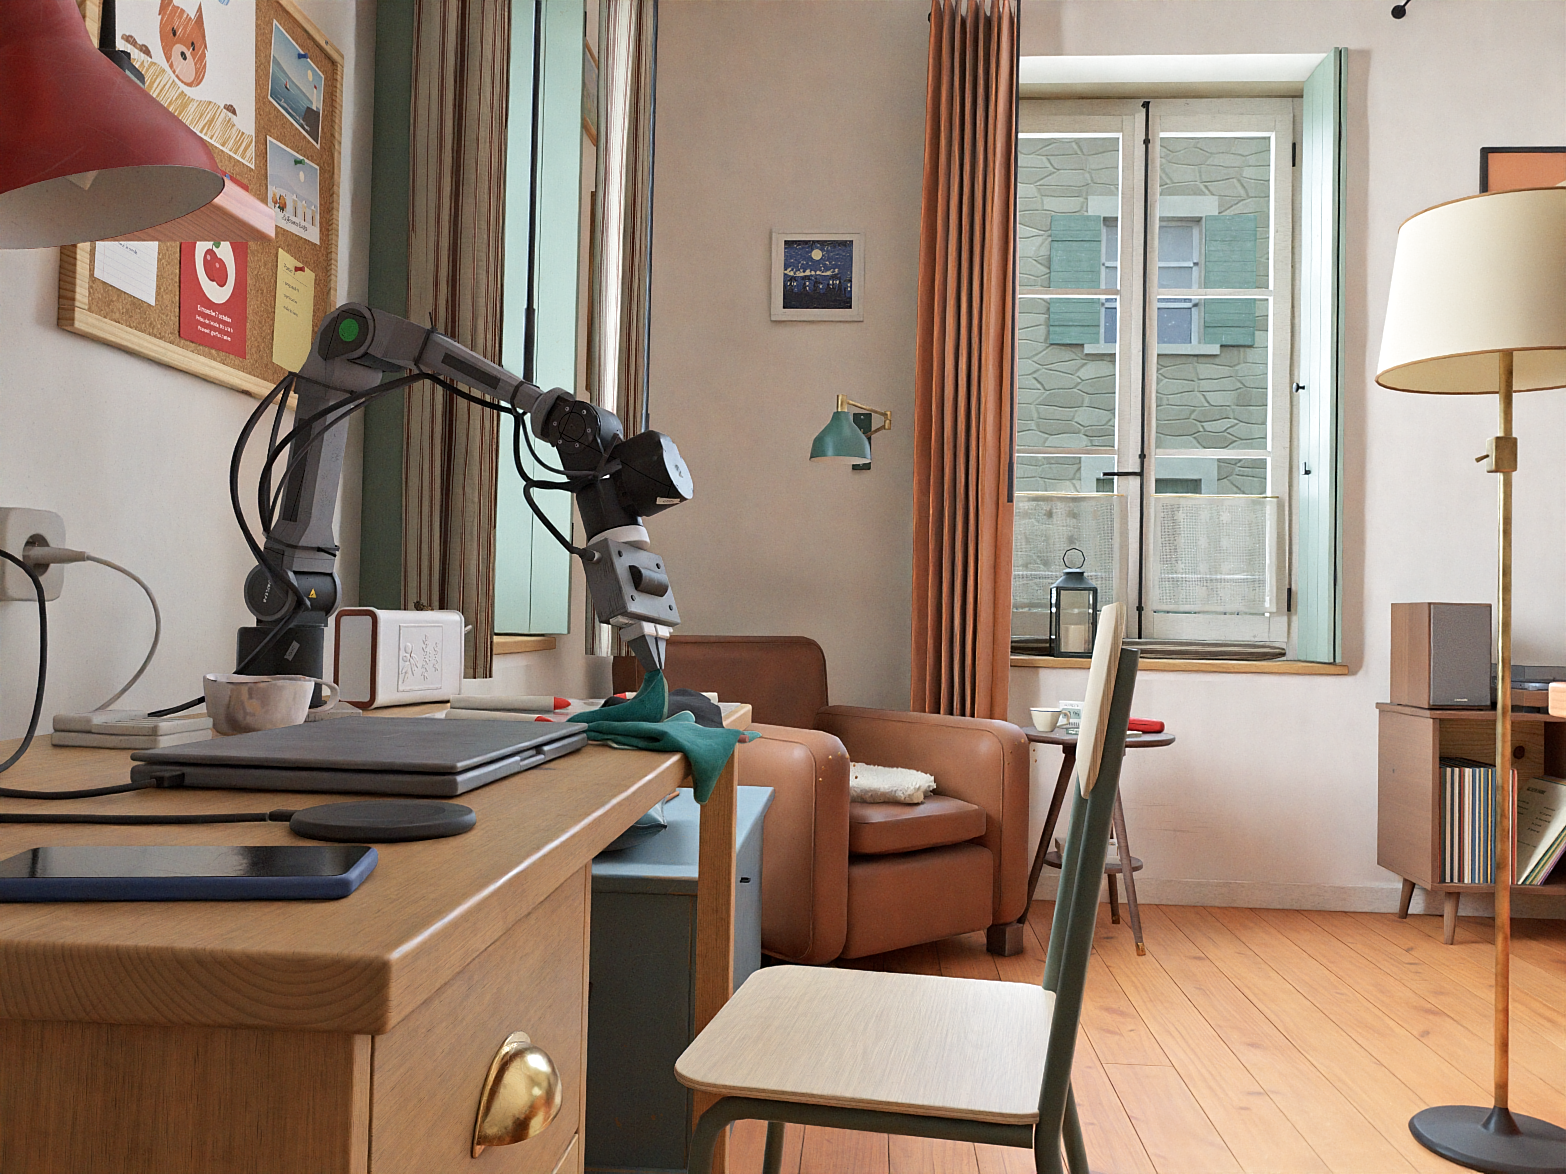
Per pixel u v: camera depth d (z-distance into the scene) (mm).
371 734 973
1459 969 3242
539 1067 646
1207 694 3939
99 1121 463
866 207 4056
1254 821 3919
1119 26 4015
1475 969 3245
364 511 1941
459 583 1813
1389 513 3915
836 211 4062
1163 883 3918
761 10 4097
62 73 635
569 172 3000
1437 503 3906
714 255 4086
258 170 1570
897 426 4030
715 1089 1101
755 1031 1242
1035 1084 1116
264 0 1576
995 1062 1169
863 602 4022
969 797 3304
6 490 1144
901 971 3113
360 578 1938
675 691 1502
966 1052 1195
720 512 4062
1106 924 3645
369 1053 472
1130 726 3536
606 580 1183
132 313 1311
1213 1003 2904
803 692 3770
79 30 662
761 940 2924
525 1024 688
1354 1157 2074
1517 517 3888
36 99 623
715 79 4102
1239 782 3925
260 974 440
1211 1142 2122
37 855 550
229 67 1494
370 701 1489
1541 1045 2658
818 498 4041
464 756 840
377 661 1489
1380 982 3107
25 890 503
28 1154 465
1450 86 3938
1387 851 3773
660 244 4100
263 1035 460
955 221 3813
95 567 1277
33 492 1181
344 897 526
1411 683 3643
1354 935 3577
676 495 1219
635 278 3031
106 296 1266
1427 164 3936
